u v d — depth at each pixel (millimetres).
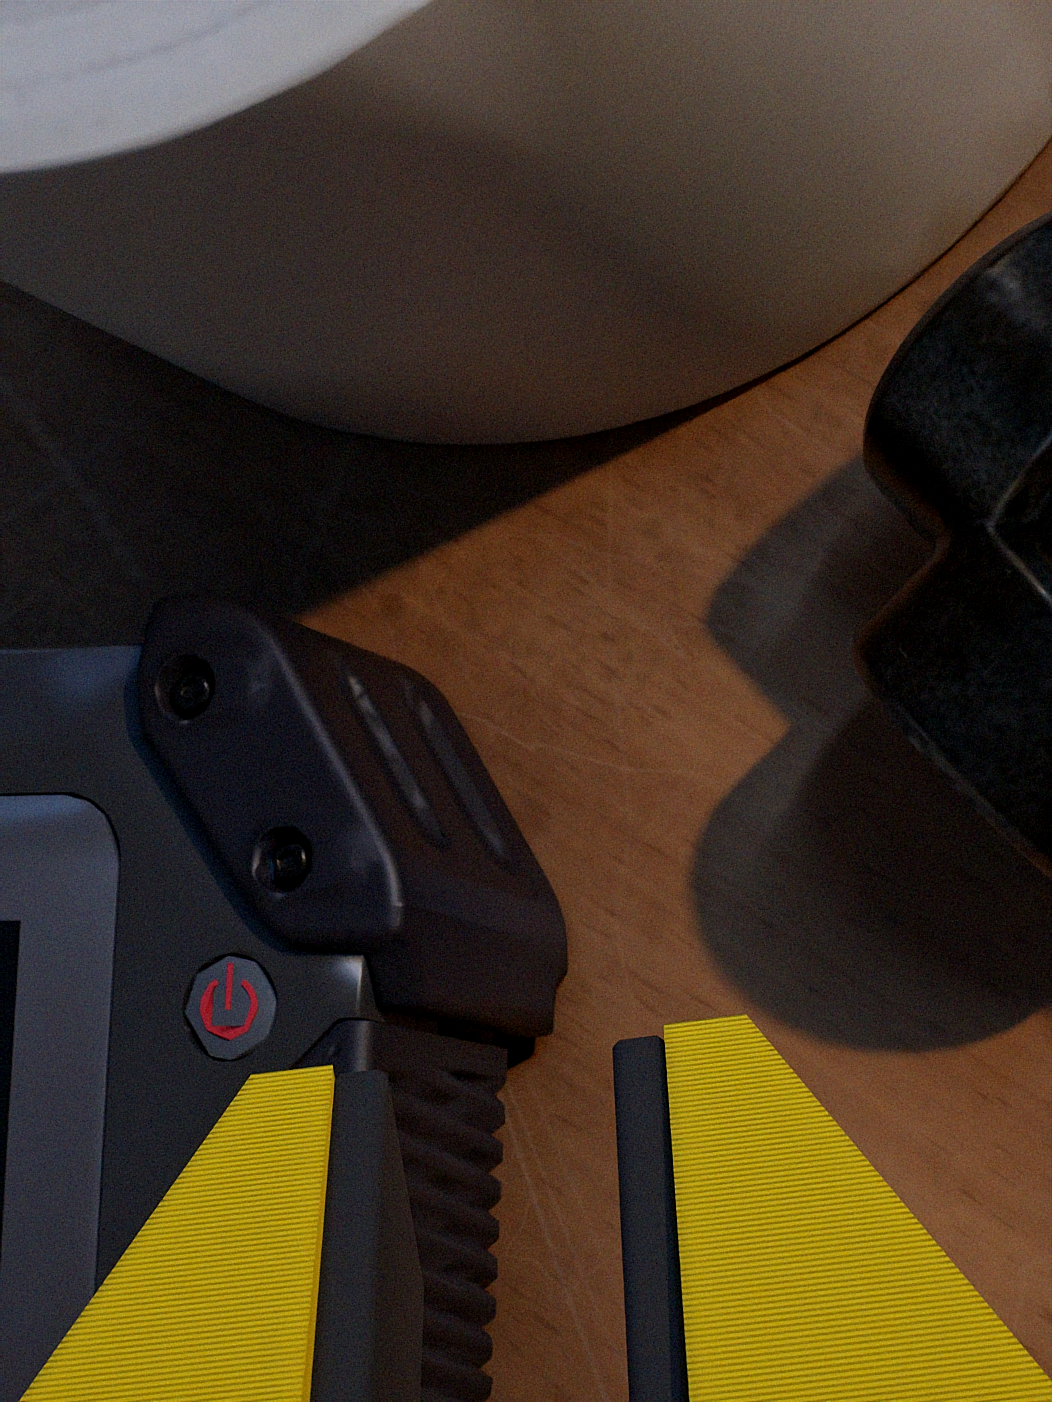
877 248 408
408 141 348
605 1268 416
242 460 450
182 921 401
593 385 414
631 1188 141
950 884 407
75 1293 399
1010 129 406
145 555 454
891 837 411
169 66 336
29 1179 404
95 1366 133
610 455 431
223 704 399
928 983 407
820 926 413
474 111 347
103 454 458
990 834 406
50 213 354
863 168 392
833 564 418
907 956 408
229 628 401
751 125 373
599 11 343
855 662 382
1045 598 368
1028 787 368
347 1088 150
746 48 362
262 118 336
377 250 369
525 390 413
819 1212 136
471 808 423
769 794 417
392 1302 143
